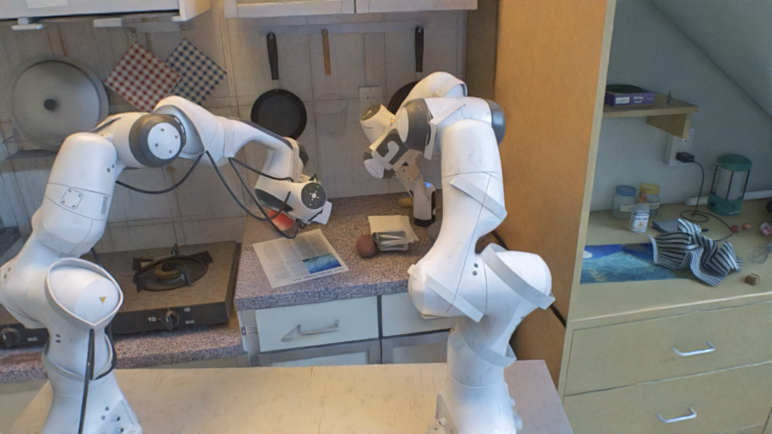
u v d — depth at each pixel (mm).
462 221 949
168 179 1868
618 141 1783
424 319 1498
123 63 1667
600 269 1506
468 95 1896
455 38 1851
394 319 1522
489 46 1646
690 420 1532
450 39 1850
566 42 1176
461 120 994
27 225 1842
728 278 1449
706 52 1699
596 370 1383
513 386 1214
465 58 1893
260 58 1765
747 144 1880
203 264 1672
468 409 1018
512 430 1010
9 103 1651
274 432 1106
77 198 956
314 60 1798
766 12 1205
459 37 1852
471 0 1481
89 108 1673
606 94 1580
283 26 1735
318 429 1112
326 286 1442
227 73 1747
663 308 1335
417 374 1258
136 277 1607
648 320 1347
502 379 1043
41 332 1421
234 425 1125
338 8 1429
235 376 1263
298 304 1449
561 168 1256
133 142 1003
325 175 1963
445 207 984
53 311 912
